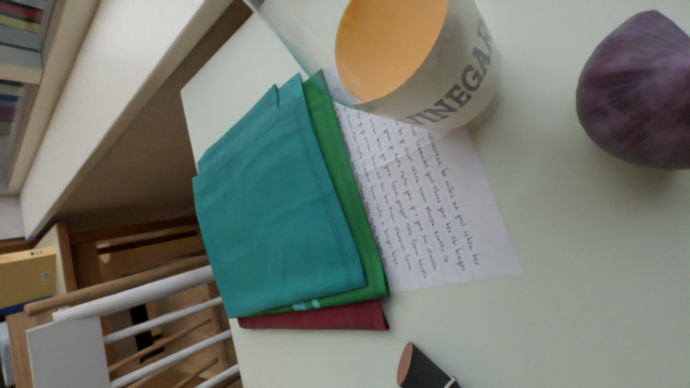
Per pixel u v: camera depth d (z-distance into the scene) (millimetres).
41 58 544
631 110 94
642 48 90
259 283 265
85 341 429
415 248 191
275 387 290
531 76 147
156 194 994
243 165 267
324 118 220
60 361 405
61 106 613
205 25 294
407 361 181
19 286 871
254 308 265
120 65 400
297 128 227
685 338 121
